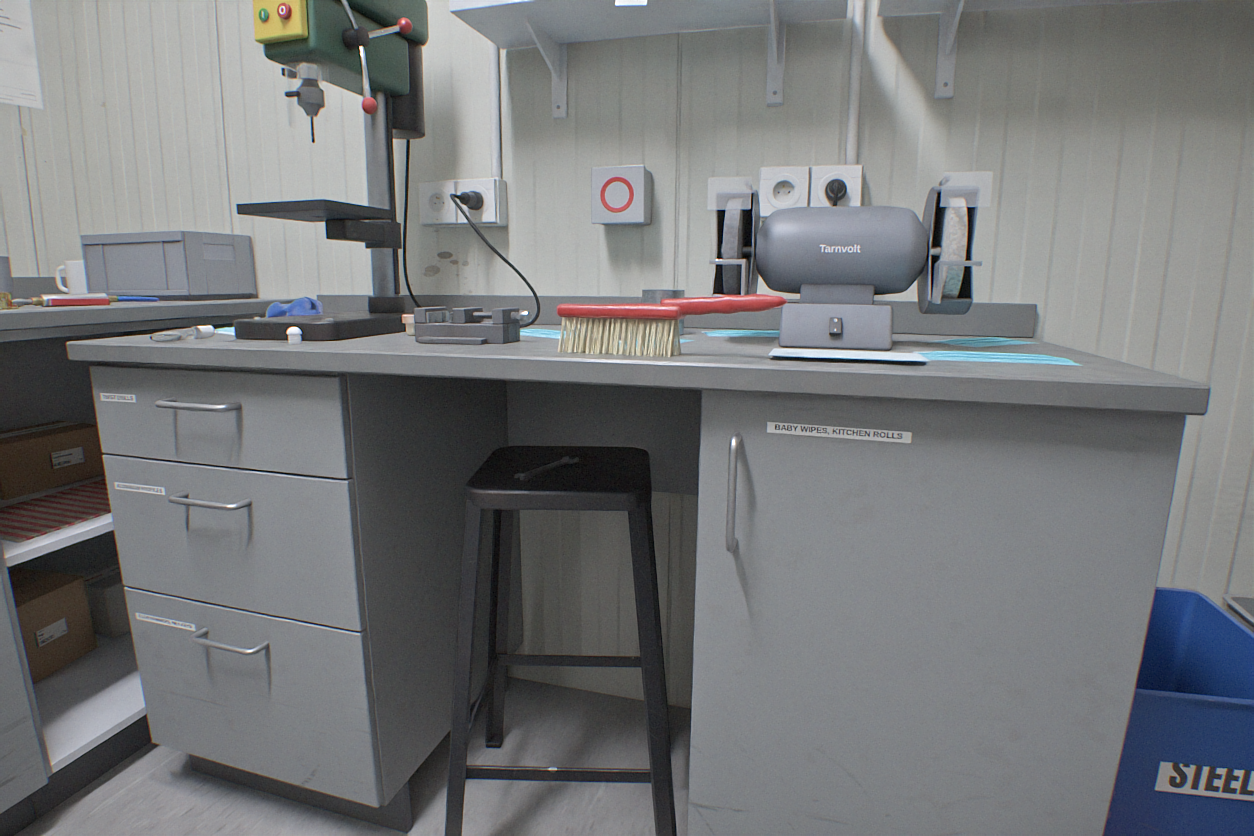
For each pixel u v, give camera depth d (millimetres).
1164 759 862
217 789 1229
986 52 1111
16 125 1537
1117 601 698
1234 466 1121
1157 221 1087
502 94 1357
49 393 1570
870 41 1157
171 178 1628
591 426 1386
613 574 1494
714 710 855
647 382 766
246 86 1519
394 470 1054
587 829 1159
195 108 1570
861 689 796
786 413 759
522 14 1146
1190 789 860
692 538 1426
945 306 897
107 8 1590
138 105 1616
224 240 1504
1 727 1014
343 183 1496
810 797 842
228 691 1101
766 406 764
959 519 728
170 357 958
